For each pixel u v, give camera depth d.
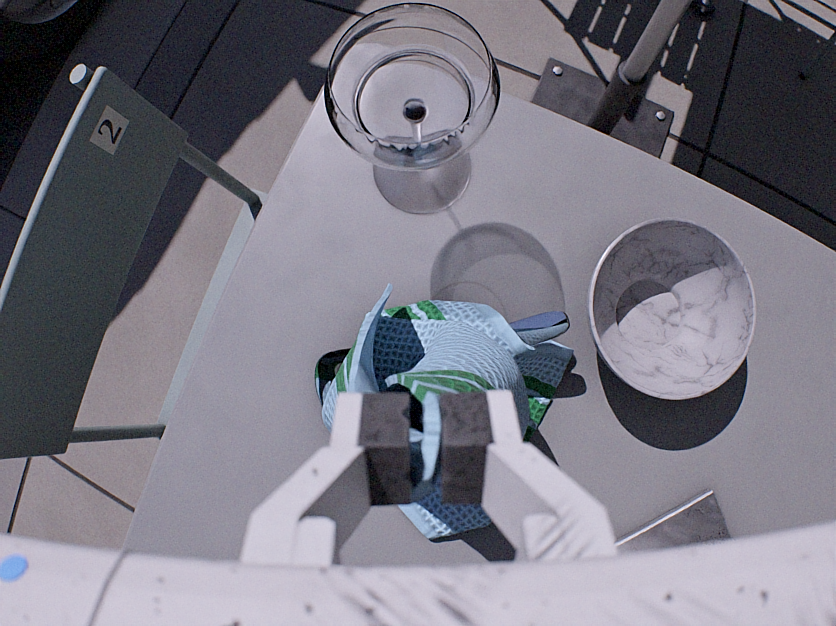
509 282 0.457
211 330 0.466
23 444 0.469
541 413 0.439
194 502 0.453
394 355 0.423
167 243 1.251
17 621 0.059
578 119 1.217
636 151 0.462
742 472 0.430
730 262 0.394
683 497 0.431
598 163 0.462
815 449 0.427
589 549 0.080
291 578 0.069
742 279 0.388
